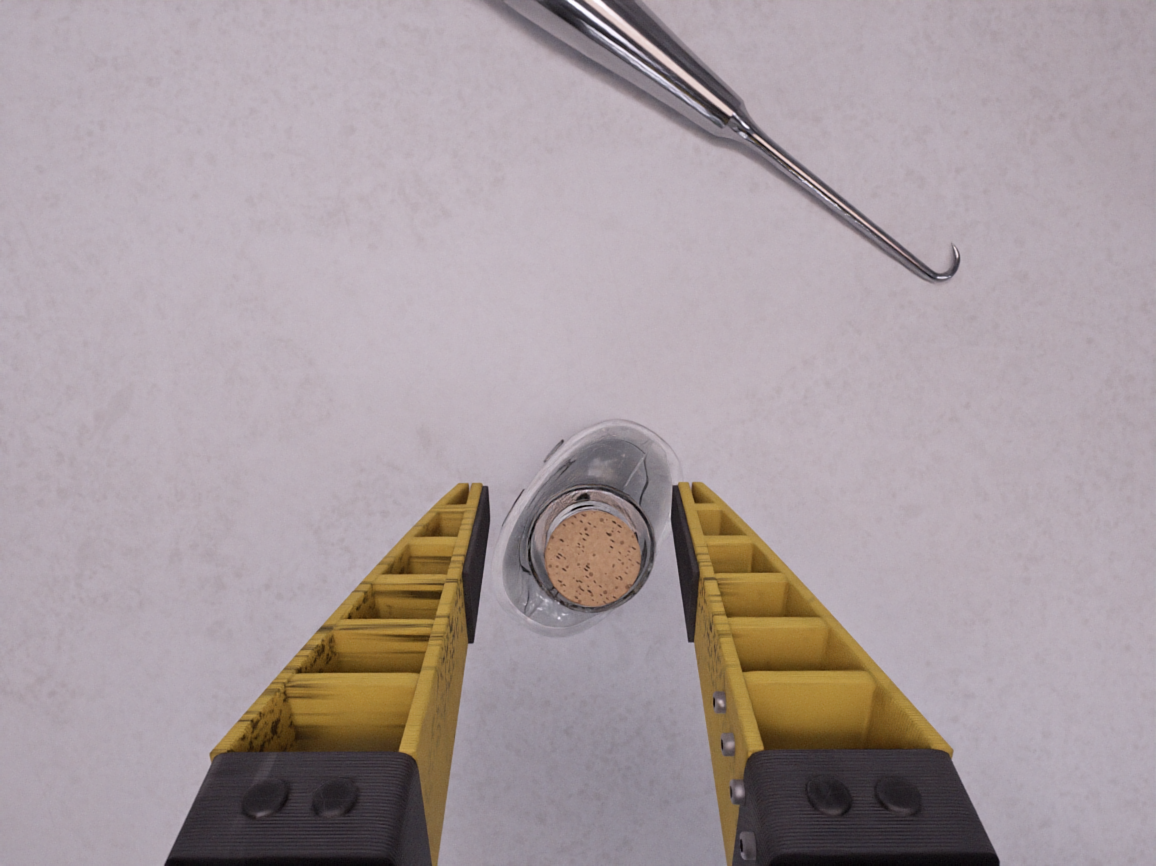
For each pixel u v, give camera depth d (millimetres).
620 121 215
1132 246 218
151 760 217
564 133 215
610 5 196
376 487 216
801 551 218
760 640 111
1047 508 219
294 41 213
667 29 201
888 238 212
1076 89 217
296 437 215
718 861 219
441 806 105
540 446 216
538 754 218
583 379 216
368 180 214
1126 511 219
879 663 219
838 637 107
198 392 215
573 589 124
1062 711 220
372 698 100
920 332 217
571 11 197
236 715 217
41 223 213
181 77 213
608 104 215
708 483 217
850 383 217
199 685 216
